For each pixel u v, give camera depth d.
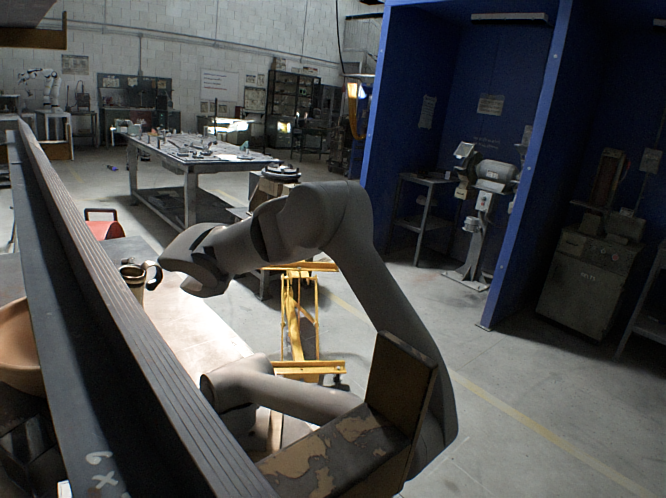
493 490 1.580
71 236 0.270
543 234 3.033
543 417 2.036
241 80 10.416
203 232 0.554
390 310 0.339
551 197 2.875
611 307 2.656
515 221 2.603
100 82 8.201
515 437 1.884
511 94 3.518
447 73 3.852
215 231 0.532
